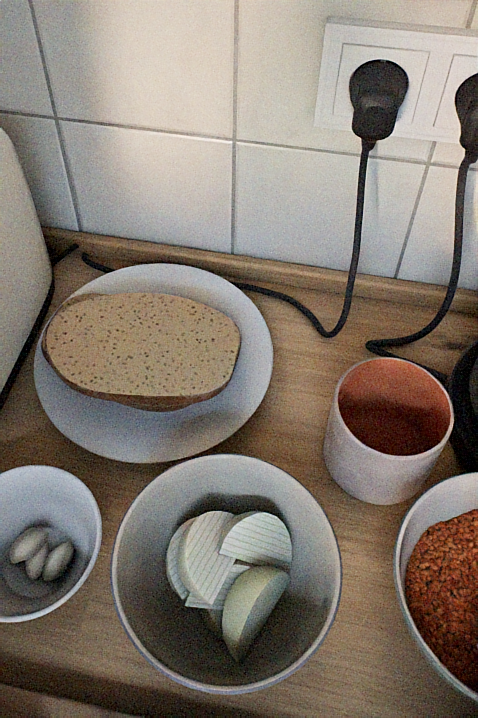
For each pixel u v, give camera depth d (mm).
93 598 457
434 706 414
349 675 425
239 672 404
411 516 426
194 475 459
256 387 546
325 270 619
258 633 433
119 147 570
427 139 489
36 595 453
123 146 568
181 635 429
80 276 648
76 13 485
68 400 544
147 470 517
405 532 425
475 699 360
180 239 638
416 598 422
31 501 479
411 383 497
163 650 405
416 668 427
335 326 572
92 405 545
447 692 419
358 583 461
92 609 453
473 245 567
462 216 507
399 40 439
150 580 444
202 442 514
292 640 413
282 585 435
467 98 446
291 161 542
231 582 429
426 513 445
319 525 430
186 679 368
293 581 447
